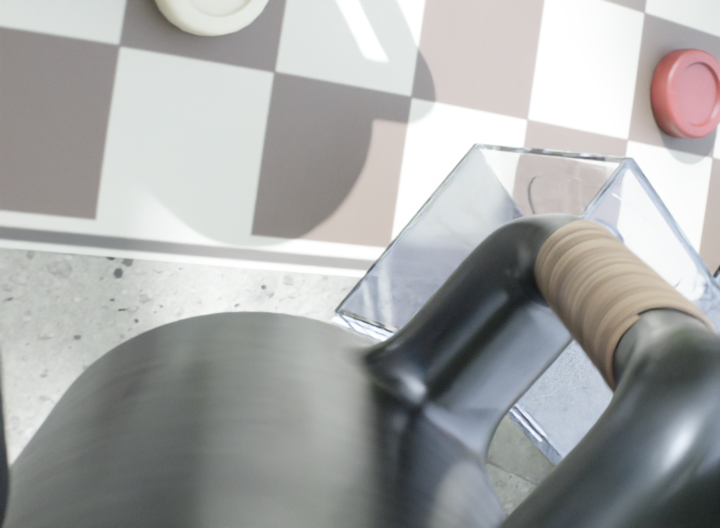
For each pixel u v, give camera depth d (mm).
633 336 101
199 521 98
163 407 129
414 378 151
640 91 415
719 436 88
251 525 99
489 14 371
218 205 324
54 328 300
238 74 322
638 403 90
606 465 89
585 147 403
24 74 286
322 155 342
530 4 380
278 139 333
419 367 151
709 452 87
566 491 90
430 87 361
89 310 305
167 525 97
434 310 153
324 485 111
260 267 335
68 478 113
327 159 343
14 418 296
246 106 325
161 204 314
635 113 415
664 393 90
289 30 330
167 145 313
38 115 289
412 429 140
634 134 416
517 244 148
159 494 104
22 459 134
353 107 346
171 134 313
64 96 293
